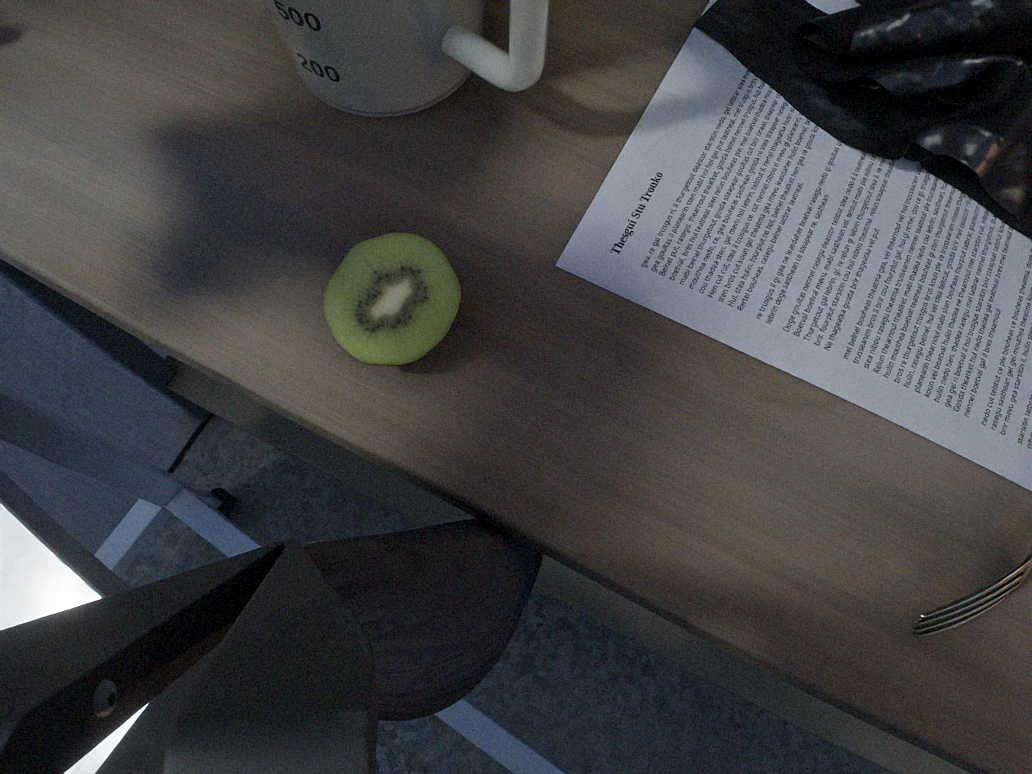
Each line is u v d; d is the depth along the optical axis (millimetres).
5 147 376
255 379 333
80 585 331
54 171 370
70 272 351
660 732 1071
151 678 93
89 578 337
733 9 394
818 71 377
